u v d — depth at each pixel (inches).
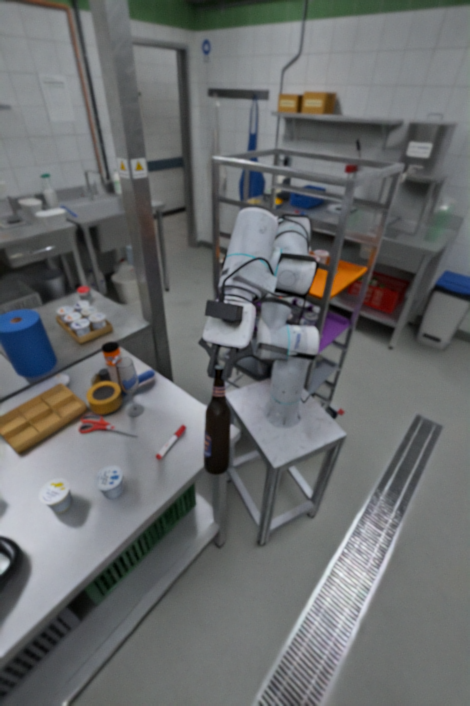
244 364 77.37
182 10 123.72
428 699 47.46
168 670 49.13
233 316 25.02
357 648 51.65
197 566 59.99
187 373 100.95
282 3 107.66
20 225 96.11
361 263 130.25
